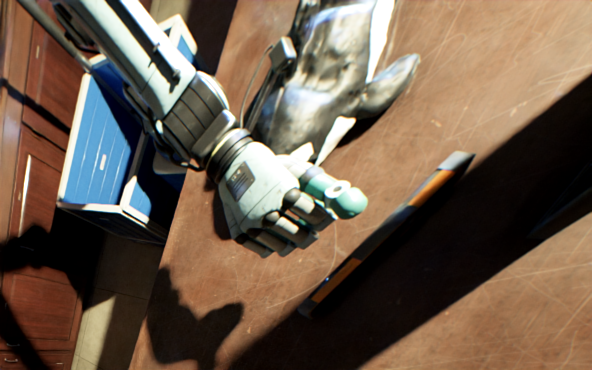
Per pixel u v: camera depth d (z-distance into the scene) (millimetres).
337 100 371
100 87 1164
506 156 311
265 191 328
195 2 1407
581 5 276
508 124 309
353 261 354
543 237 292
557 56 287
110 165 1367
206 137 377
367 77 363
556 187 290
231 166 367
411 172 363
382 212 385
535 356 304
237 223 375
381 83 358
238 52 511
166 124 387
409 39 359
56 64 1340
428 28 348
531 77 298
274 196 320
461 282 338
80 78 1437
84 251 1887
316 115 377
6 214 1470
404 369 376
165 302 653
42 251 1679
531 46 297
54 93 1384
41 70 1312
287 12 453
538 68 295
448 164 301
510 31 306
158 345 674
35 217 1567
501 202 315
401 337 377
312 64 371
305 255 451
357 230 404
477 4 321
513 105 307
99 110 1206
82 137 1215
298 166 314
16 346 1822
